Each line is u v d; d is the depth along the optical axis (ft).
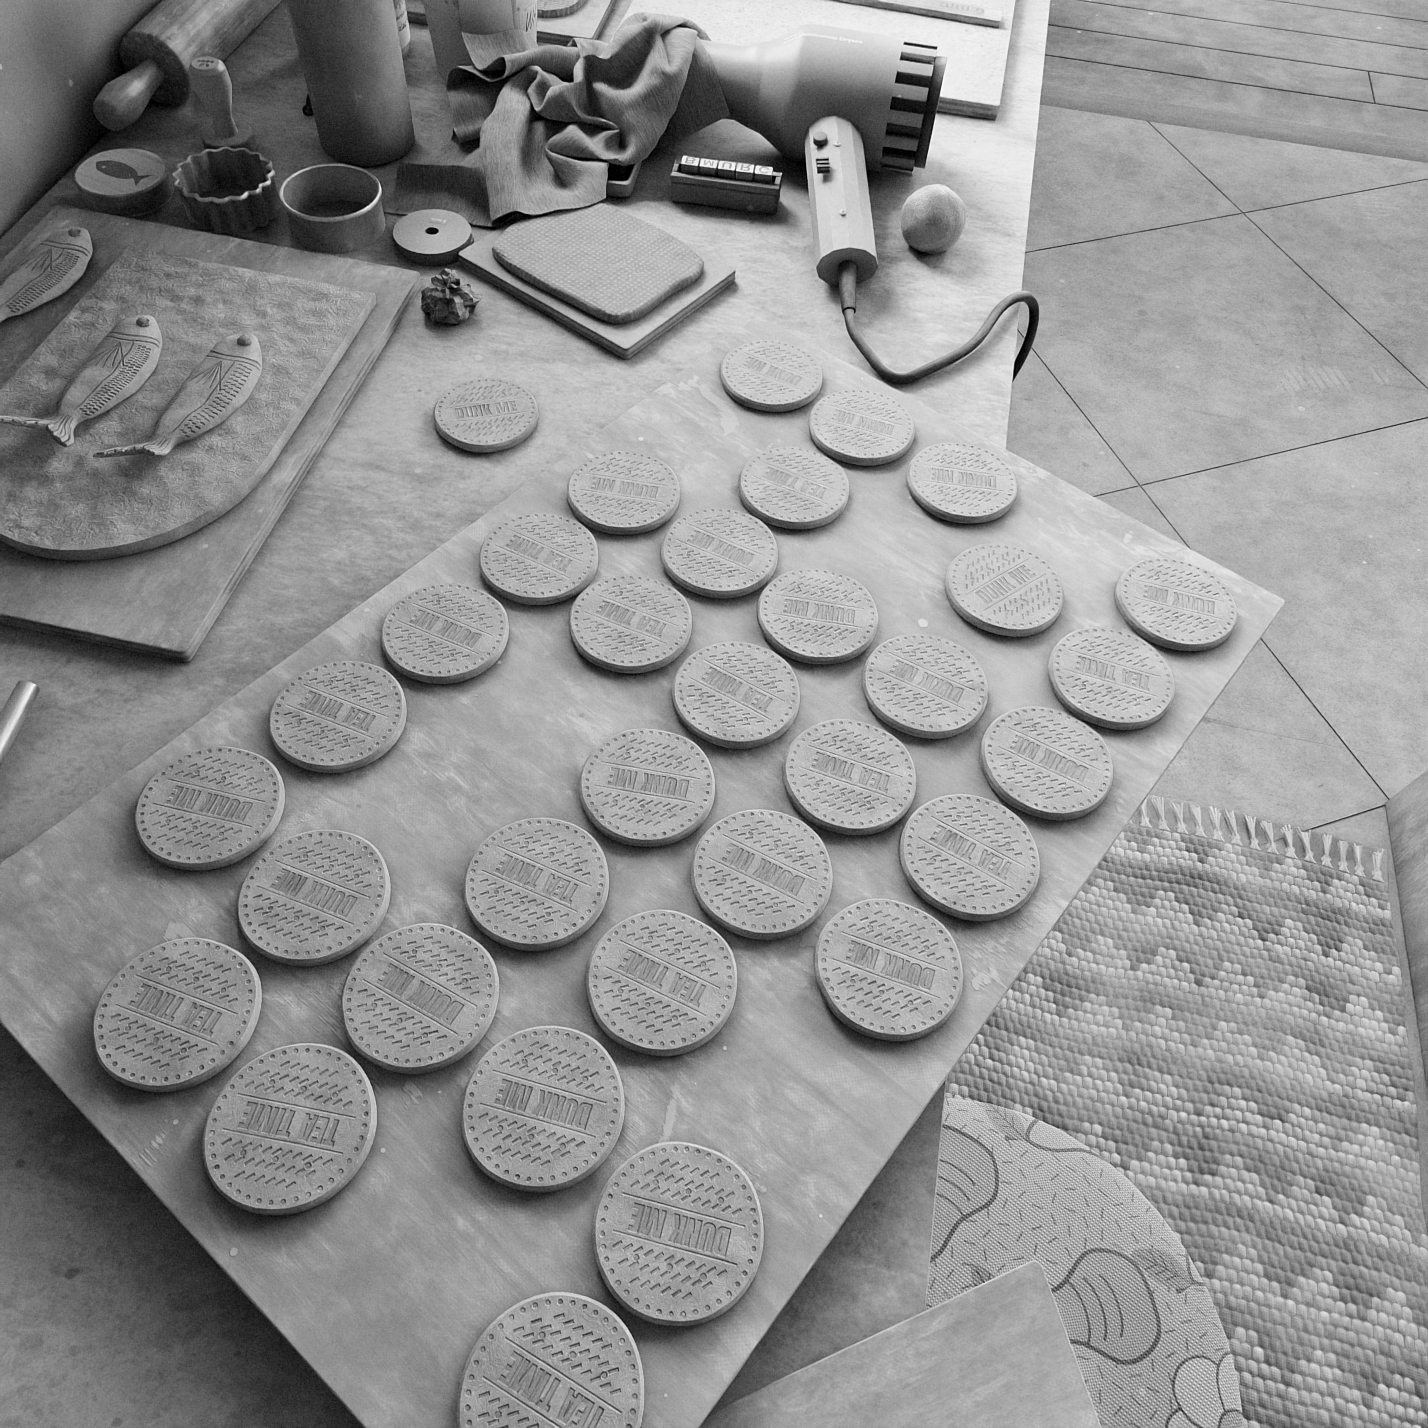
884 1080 1.507
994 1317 1.385
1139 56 8.510
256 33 3.111
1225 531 5.723
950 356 2.437
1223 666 1.939
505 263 2.512
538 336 2.447
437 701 1.816
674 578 1.976
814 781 1.743
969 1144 2.464
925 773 1.785
